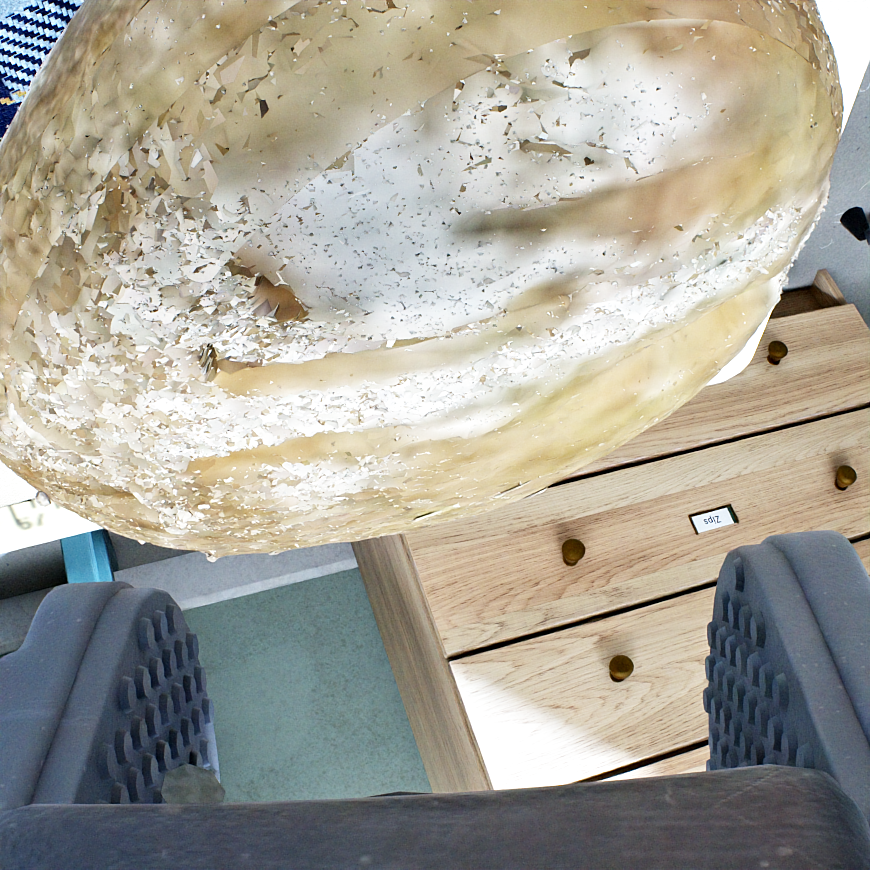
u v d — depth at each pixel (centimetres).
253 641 206.7
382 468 20.9
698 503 168.8
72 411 18.7
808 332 186.5
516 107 14.2
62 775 8.3
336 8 13.7
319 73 13.9
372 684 203.9
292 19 13.8
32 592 207.4
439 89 13.9
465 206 15.1
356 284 16.1
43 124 16.3
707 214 16.8
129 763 9.5
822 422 177.4
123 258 15.9
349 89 13.9
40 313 17.0
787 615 9.3
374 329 17.0
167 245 15.6
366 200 14.9
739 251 18.4
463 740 155.0
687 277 18.3
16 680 9.3
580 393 20.9
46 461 20.9
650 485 169.9
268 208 15.0
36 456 20.8
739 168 16.3
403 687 195.2
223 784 193.2
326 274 15.8
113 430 19.0
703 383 23.3
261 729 198.6
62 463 20.8
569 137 14.6
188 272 15.8
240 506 21.8
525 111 14.2
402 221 15.2
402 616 178.7
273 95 14.1
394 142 14.3
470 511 25.6
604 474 170.4
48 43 19.9
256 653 205.6
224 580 210.8
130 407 18.4
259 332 16.8
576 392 20.7
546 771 147.7
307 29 13.8
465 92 14.0
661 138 15.0
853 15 25.2
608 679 154.4
